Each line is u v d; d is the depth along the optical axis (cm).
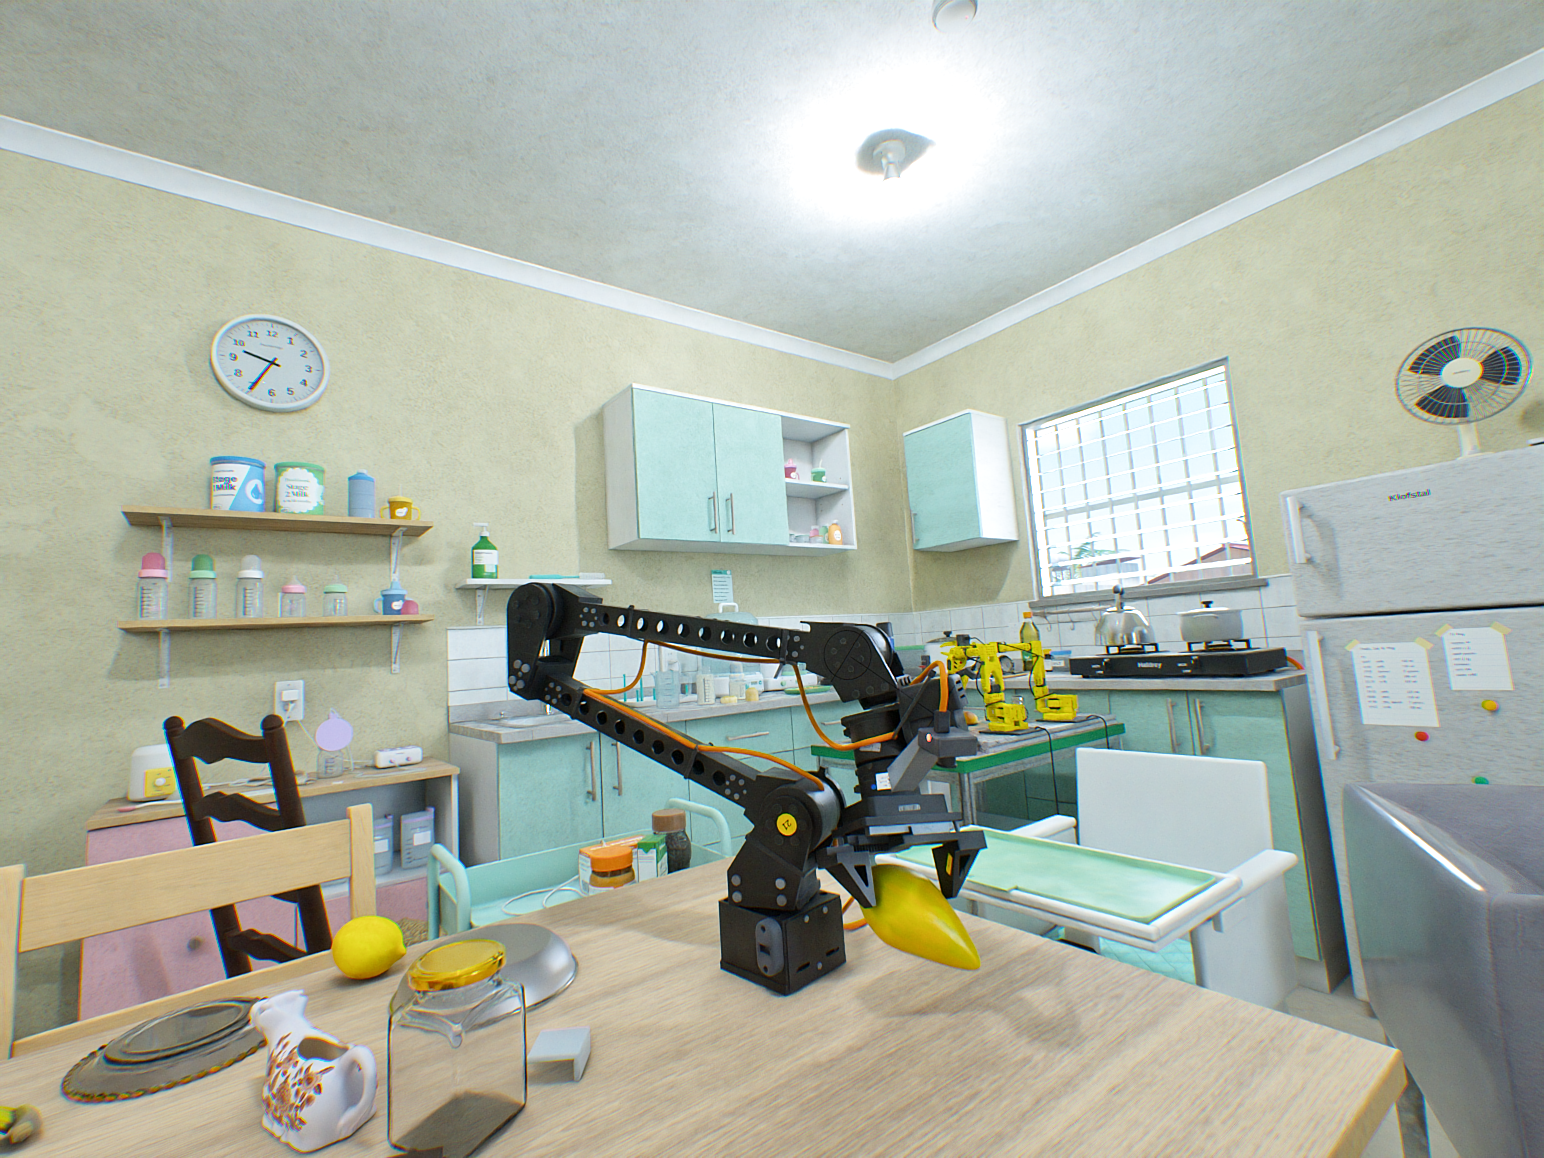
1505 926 82.3
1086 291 313.4
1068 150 230.0
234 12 164.9
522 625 84.4
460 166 219.2
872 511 380.8
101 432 198.4
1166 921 75.2
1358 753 188.9
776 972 66.3
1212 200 262.8
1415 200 227.0
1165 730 231.2
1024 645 232.9
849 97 201.6
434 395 252.8
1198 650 250.7
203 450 211.4
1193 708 224.6
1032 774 269.0
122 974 159.7
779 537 303.5
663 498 271.5
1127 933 75.2
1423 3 183.9
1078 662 259.9
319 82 185.4
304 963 101.9
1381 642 185.4
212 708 205.1
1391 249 231.5
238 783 202.4
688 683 298.1
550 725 208.0
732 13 172.8
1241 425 264.6
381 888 191.2
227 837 173.4
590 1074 55.9
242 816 123.3
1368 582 187.7
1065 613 313.6
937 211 258.0
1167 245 284.7
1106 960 69.4
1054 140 224.9
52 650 187.2
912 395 392.7
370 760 226.9
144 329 206.8
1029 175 241.2
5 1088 60.0
